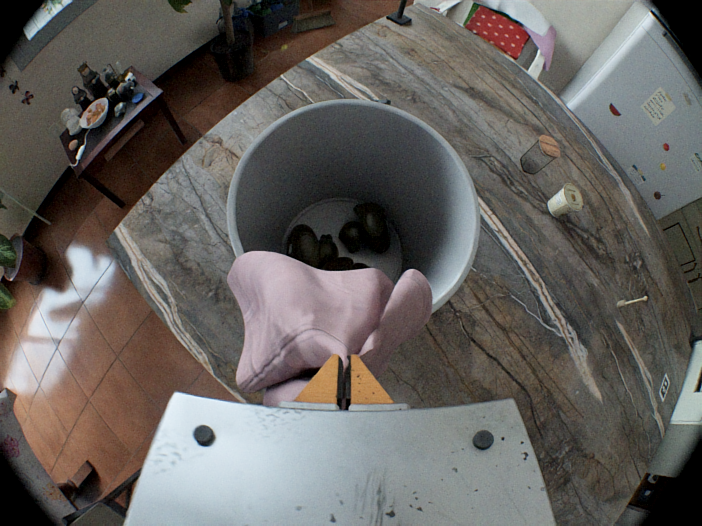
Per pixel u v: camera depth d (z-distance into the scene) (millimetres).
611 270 616
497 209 612
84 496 871
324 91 645
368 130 397
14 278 920
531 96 731
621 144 766
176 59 1513
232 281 302
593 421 513
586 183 673
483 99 694
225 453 64
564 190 560
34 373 1030
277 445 69
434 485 58
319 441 71
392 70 684
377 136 404
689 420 411
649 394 540
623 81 577
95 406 1077
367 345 165
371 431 74
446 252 380
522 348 544
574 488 462
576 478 470
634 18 424
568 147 698
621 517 846
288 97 633
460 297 558
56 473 860
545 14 990
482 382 522
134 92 1053
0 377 926
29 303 1131
